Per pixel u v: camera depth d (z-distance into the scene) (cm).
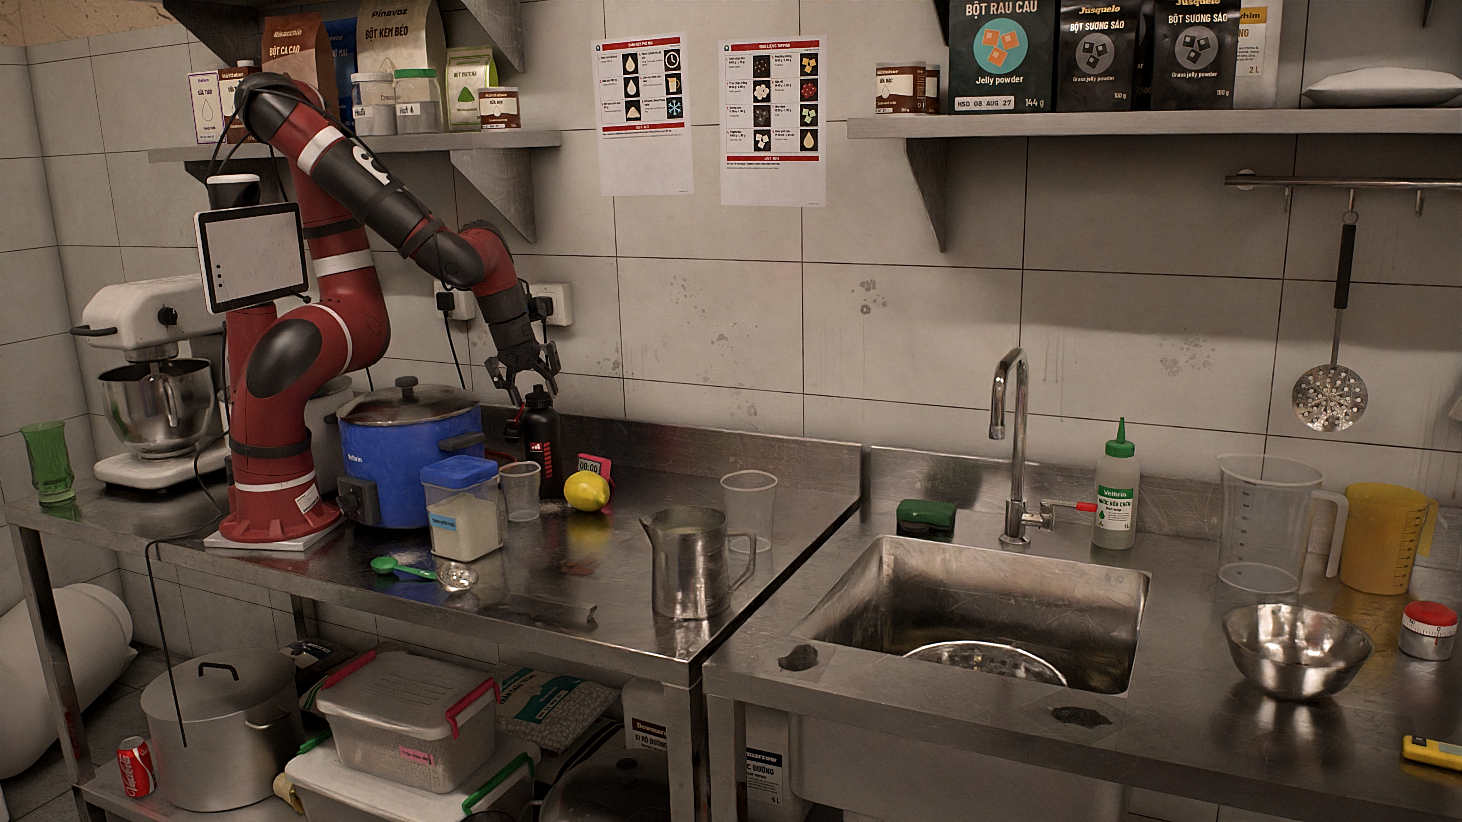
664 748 207.4
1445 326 147.7
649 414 212.7
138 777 210.6
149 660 307.1
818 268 188.7
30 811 234.6
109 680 277.8
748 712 198.4
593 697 220.4
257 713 207.7
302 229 181.2
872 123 150.0
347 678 193.3
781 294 193.2
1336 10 143.9
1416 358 150.4
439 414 175.9
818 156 183.2
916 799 136.8
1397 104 124.0
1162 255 162.6
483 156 196.5
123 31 253.9
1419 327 149.2
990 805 132.1
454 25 209.9
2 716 236.8
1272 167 152.7
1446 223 144.4
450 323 229.9
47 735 245.7
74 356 294.7
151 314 200.8
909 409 187.8
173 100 251.6
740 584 148.4
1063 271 170.0
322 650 256.7
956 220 175.6
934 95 163.0
